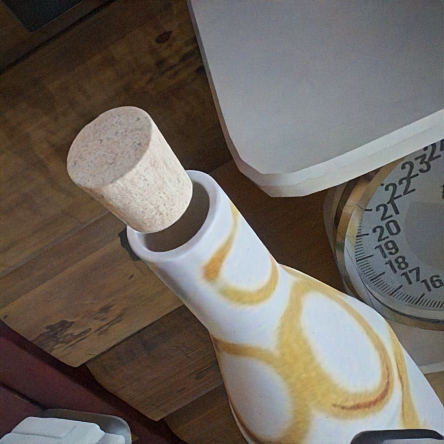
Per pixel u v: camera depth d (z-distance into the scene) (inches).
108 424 5.95
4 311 24.83
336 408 11.42
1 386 26.49
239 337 10.36
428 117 10.34
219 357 11.35
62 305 25.28
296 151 11.07
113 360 29.10
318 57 11.88
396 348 12.48
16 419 28.07
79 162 8.19
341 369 11.25
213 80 12.50
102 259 24.53
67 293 24.99
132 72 19.90
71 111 20.15
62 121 20.28
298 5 12.69
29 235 22.75
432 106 10.40
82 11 18.76
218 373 31.43
